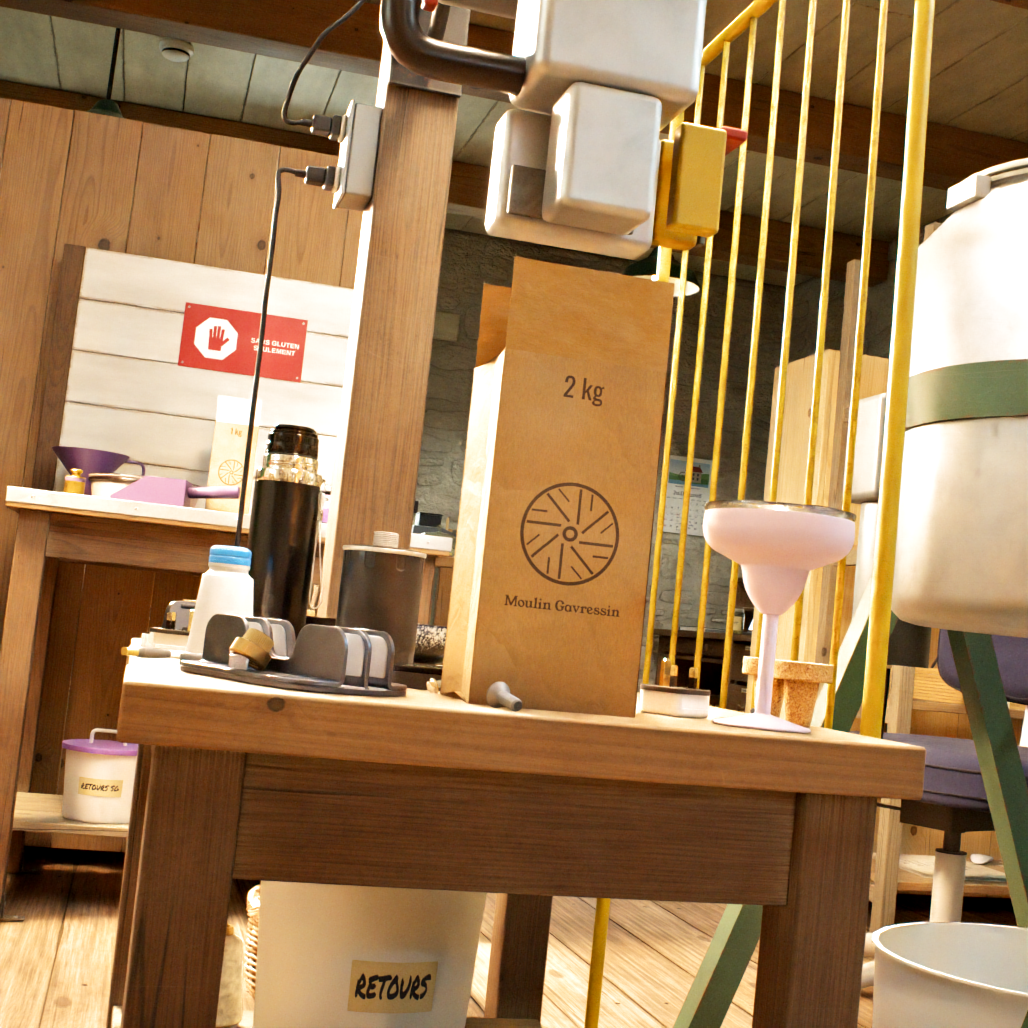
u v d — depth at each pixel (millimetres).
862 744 1030
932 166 5274
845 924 1043
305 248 3616
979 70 4800
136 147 3522
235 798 935
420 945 1438
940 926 1738
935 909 2693
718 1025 1756
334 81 5509
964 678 1904
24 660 2783
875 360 4019
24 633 2786
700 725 1050
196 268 3468
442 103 1907
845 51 1381
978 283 1510
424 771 984
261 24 4650
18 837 3215
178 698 907
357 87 5547
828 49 4764
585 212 1071
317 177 1895
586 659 1063
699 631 1554
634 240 1156
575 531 1067
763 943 1078
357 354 1855
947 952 1738
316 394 3525
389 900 1427
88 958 2549
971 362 1504
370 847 971
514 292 1066
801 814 1046
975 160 5325
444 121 1906
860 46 4713
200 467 3440
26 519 2801
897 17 4471
